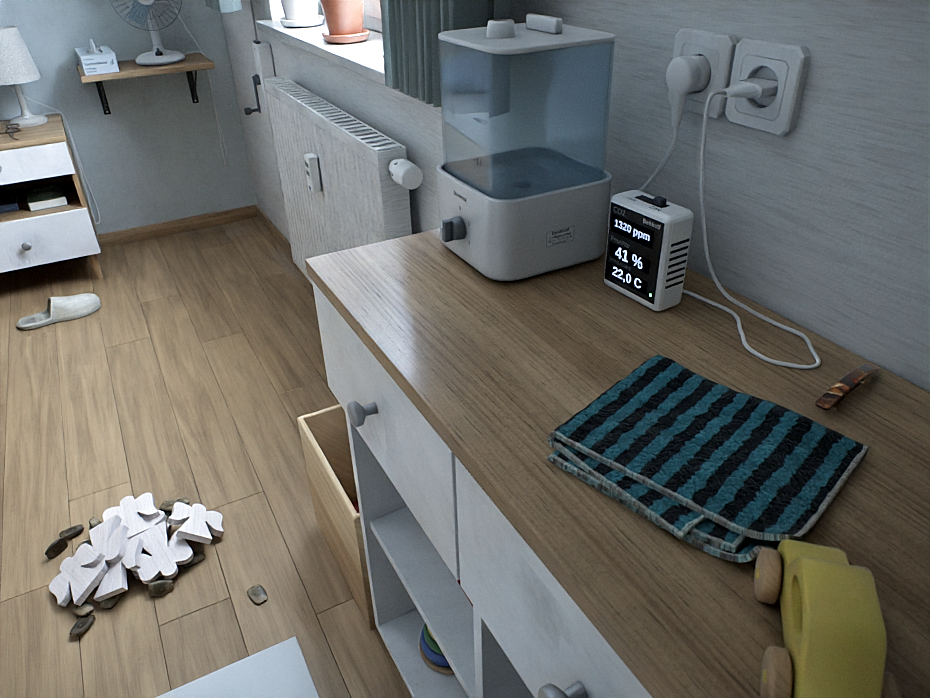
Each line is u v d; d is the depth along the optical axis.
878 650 0.350
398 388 0.701
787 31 0.657
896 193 0.608
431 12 0.966
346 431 1.513
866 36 0.594
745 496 0.499
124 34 2.697
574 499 0.524
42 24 2.564
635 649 0.417
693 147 0.799
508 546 0.555
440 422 0.612
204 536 1.508
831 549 0.437
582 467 0.538
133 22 2.693
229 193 3.158
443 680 1.181
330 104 1.801
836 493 0.512
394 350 0.709
